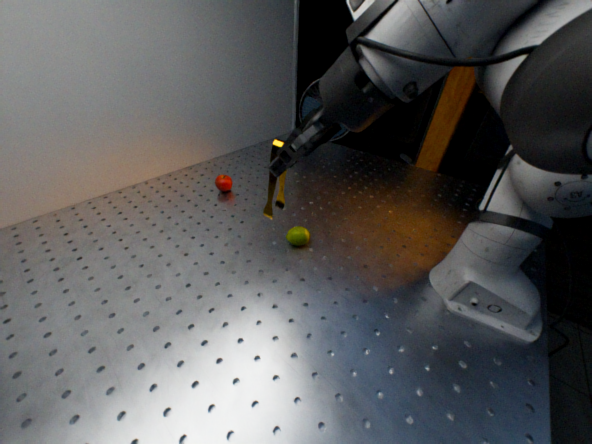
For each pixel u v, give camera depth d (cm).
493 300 48.0
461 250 50.3
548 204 31.3
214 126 111.4
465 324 49.9
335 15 443.8
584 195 28.5
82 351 44.1
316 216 80.1
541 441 35.2
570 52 12.0
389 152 368.9
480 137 326.0
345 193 92.9
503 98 16.5
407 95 20.1
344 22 439.6
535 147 14.8
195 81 96.6
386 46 17.9
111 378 40.6
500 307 48.1
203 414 37.0
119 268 60.2
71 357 43.2
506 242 42.4
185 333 47.2
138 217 77.7
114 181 89.3
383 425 36.3
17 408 37.1
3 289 54.5
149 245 67.2
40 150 71.0
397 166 114.8
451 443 34.8
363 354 44.6
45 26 62.2
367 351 45.8
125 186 92.9
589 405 110.5
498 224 42.6
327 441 34.7
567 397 113.0
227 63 103.6
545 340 47.5
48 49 64.1
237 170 107.6
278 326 48.7
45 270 59.2
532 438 35.6
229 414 37.0
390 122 406.5
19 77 62.4
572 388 116.0
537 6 16.1
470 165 334.5
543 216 41.0
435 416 37.3
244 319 49.8
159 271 59.7
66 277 57.6
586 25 11.9
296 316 50.6
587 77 11.6
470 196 93.0
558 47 12.7
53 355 43.4
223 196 89.3
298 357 44.0
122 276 58.8
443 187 98.5
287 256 64.8
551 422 105.2
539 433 35.9
